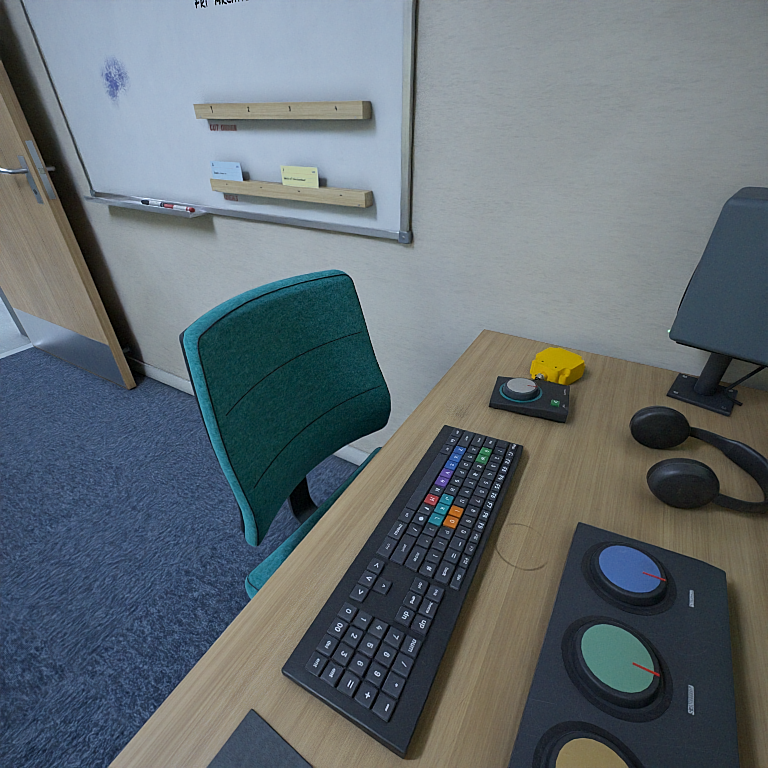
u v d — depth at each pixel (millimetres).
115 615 1193
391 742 352
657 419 645
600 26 722
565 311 984
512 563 508
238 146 1216
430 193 1011
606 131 786
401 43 875
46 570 1312
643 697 356
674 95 717
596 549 497
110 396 2116
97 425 1919
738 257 628
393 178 1025
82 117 1502
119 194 1612
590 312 957
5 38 1527
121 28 1224
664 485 557
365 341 874
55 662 1093
